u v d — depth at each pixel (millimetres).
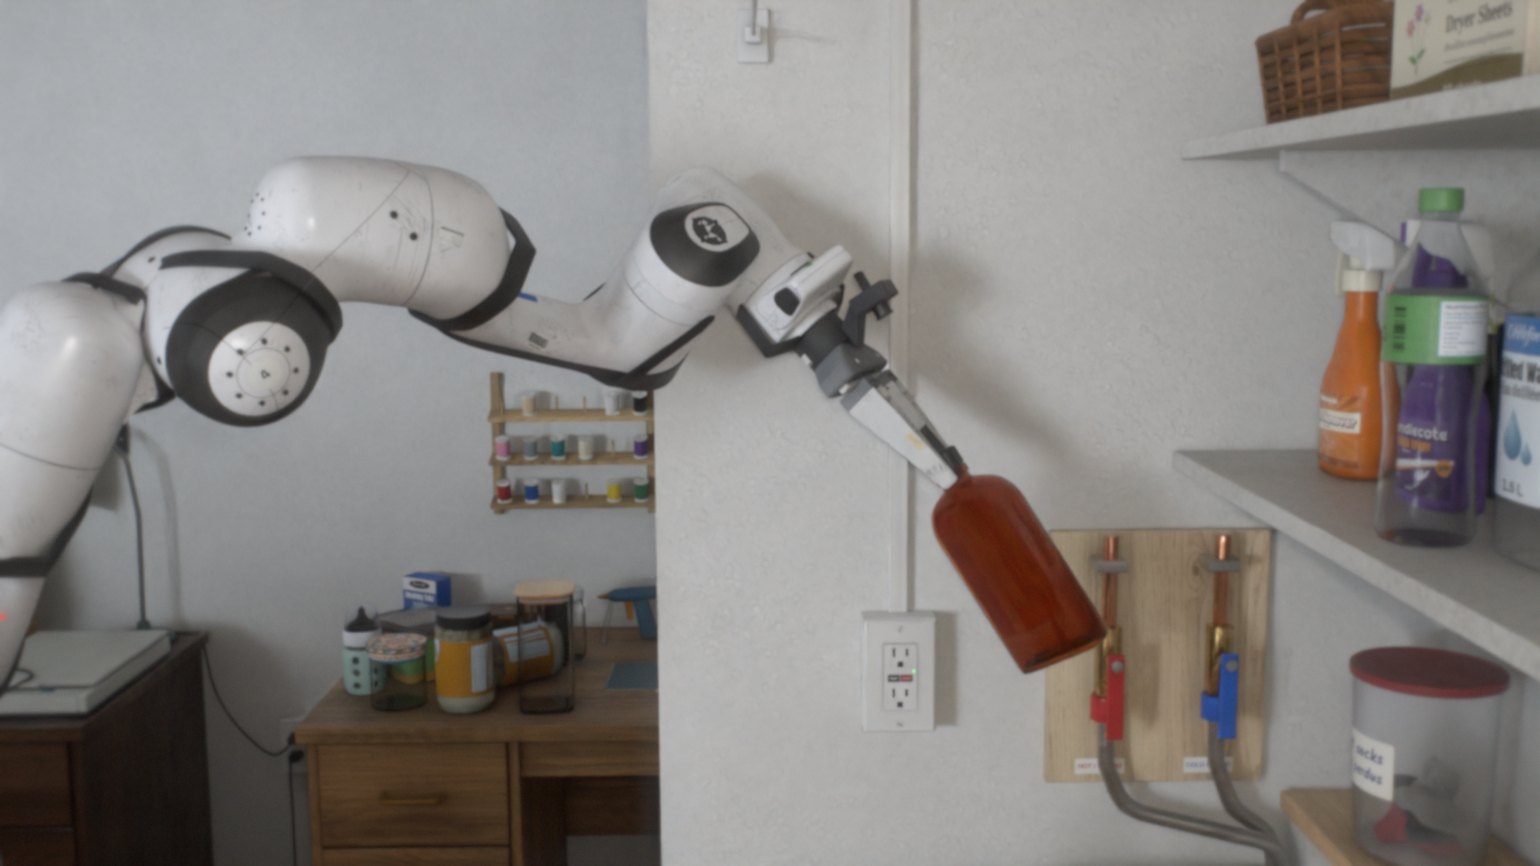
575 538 3058
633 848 3148
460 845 2523
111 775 2626
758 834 1525
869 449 1474
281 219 1049
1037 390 1470
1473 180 1245
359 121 2940
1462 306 999
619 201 2969
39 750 2498
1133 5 1422
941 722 1513
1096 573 1482
